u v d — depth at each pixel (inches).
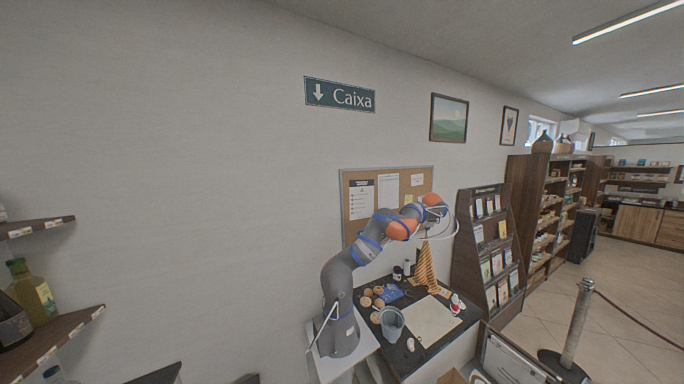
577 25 37.37
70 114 22.66
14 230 17.42
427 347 33.68
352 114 42.17
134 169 26.45
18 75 20.17
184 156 29.02
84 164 23.96
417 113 51.87
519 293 75.49
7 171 20.90
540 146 80.04
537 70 56.99
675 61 50.80
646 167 133.96
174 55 26.51
